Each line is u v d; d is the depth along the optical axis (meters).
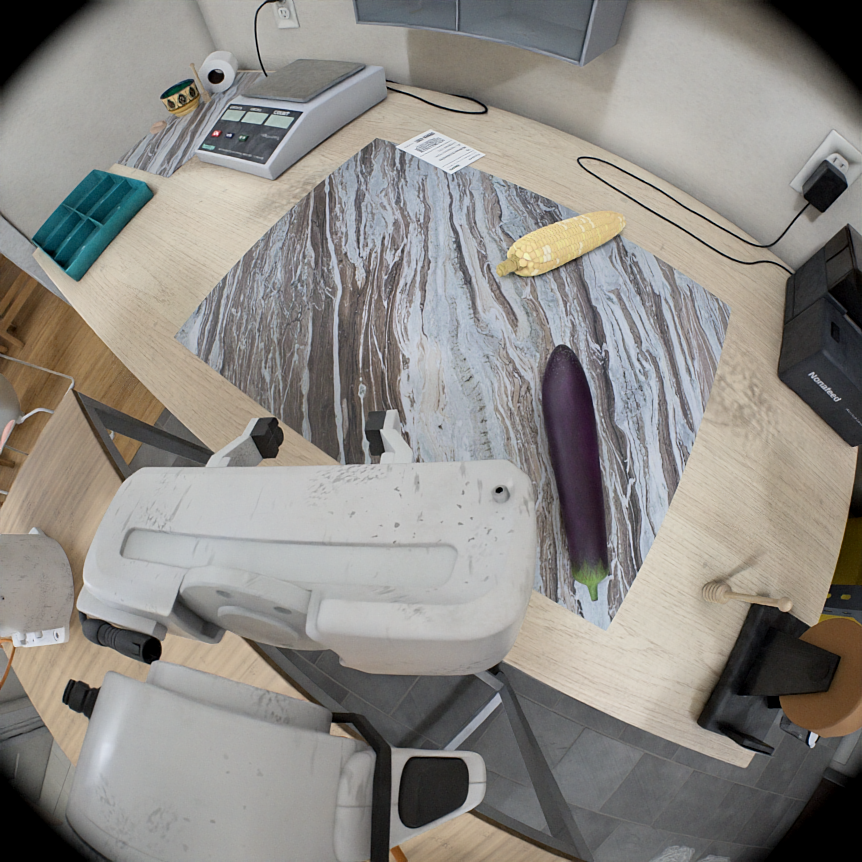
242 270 0.415
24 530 0.384
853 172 0.223
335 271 0.406
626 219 0.423
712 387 0.355
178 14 0.431
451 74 0.486
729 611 0.290
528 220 0.420
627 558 0.312
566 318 0.380
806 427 0.337
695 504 0.322
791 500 0.315
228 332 0.390
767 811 0.740
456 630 0.089
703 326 0.375
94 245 0.433
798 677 0.191
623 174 0.451
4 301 1.397
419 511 0.130
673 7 0.217
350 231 0.423
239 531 0.128
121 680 0.063
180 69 0.555
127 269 0.437
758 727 0.230
